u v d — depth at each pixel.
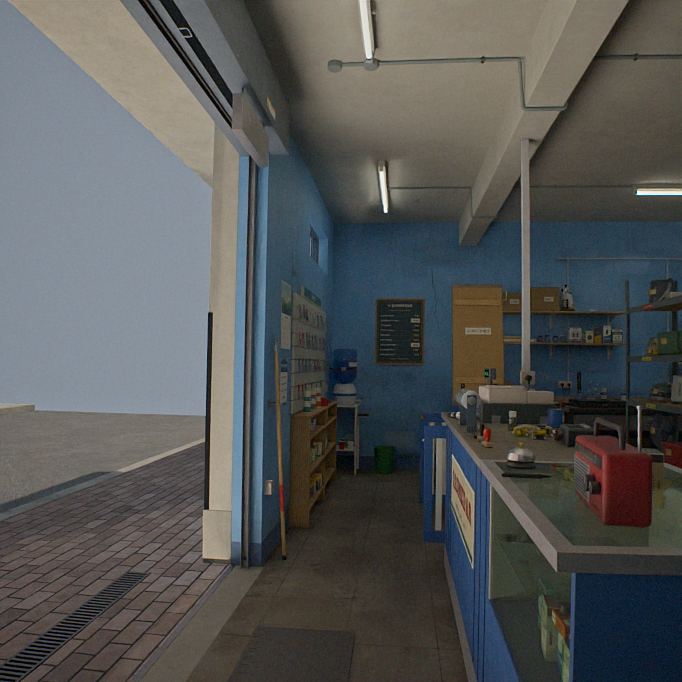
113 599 2.610
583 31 2.101
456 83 3.063
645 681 0.783
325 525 3.919
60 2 2.255
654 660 0.783
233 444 3.139
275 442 3.441
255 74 2.424
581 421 5.158
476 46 2.691
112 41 2.555
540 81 2.500
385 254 6.175
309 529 3.818
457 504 2.462
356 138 3.860
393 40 2.656
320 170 4.522
